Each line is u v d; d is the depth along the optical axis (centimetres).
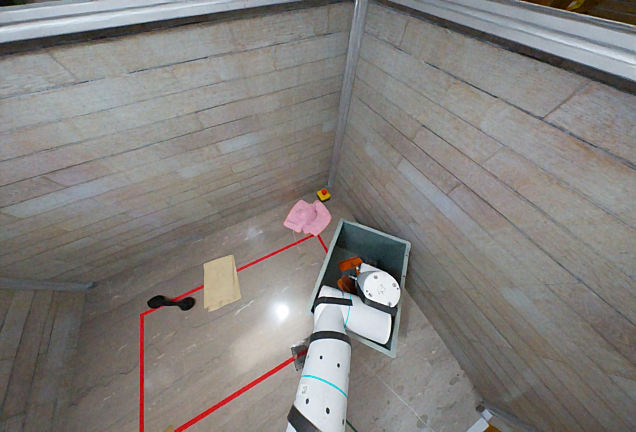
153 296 84.2
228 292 83.9
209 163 62.9
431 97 39.6
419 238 61.7
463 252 48.3
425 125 43.5
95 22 29.0
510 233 36.5
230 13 36.7
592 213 26.1
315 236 98.9
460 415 63.2
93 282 85.7
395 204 66.0
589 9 148.0
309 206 99.8
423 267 66.1
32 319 66.2
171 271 90.0
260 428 62.1
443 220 49.9
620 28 18.5
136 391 67.4
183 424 62.8
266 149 69.4
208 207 81.1
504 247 38.6
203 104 47.5
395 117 50.4
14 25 26.5
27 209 48.6
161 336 76.1
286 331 76.5
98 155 46.1
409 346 73.4
